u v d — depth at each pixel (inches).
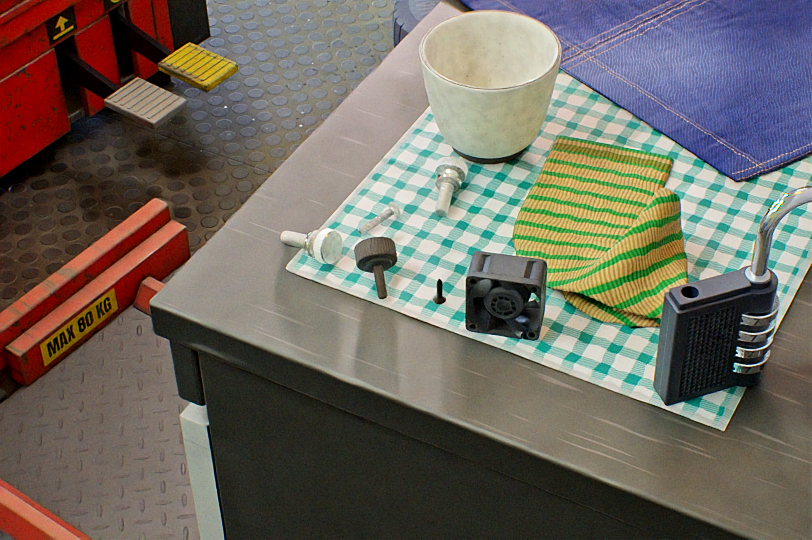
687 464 29.58
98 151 83.97
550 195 35.42
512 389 31.12
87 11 80.16
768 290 29.37
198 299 33.24
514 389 31.12
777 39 40.16
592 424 30.39
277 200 35.72
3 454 67.31
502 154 35.99
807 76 38.91
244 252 34.37
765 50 39.79
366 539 34.92
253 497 36.22
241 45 91.50
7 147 79.22
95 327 72.65
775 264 33.75
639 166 36.19
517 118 35.03
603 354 31.79
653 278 32.61
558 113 38.05
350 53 90.72
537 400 30.89
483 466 31.15
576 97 38.54
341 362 31.76
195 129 85.34
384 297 33.01
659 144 37.02
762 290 29.38
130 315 73.78
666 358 30.00
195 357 34.11
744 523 28.50
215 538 38.43
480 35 36.85
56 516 64.39
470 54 37.05
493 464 30.69
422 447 31.78
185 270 33.95
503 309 31.83
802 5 41.34
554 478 30.01
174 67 80.04
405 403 30.94
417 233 34.73
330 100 87.22
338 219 35.13
